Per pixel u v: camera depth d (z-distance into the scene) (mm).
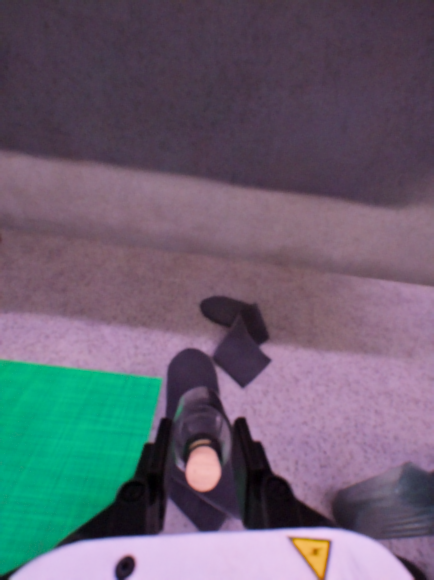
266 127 412
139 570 57
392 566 60
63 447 261
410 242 536
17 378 307
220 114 404
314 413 322
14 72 384
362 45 341
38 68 379
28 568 57
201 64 364
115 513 84
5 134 443
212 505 240
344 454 290
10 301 396
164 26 340
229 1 322
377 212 496
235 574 57
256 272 533
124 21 340
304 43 343
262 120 405
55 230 572
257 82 374
